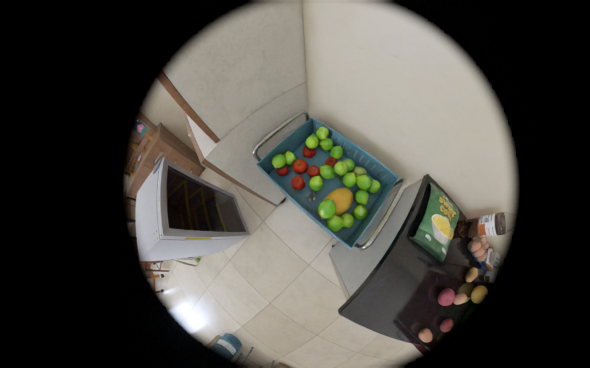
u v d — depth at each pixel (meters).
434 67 0.129
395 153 0.414
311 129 0.536
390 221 0.427
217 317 0.681
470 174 0.217
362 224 0.403
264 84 0.293
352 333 0.731
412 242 0.281
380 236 0.414
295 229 1.097
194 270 0.854
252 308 0.800
